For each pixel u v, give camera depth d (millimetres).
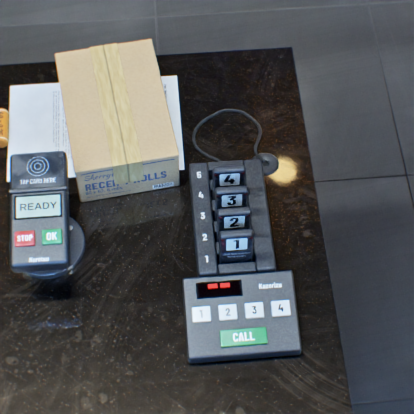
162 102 1856
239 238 1664
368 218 2743
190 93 1980
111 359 1669
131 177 1811
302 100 2965
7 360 1667
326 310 1722
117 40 3089
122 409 1622
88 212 1827
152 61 1910
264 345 1659
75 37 3095
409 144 2880
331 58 3056
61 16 3141
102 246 1788
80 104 1852
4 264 1766
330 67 3036
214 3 3176
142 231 1806
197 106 1963
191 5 3171
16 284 1745
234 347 1656
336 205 2765
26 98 1970
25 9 3156
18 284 1745
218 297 1689
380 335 2551
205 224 1753
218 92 1982
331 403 1630
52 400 1629
